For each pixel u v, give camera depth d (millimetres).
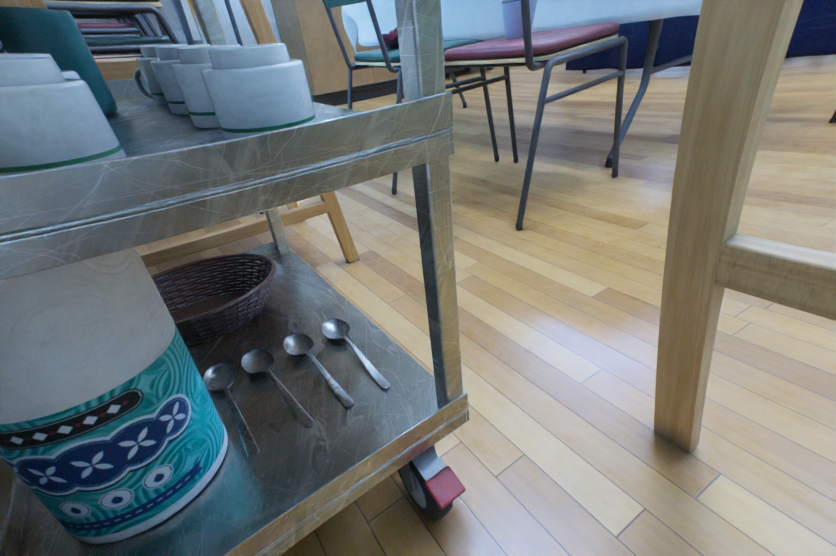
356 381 576
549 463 608
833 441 614
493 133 1768
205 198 266
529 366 770
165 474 429
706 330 466
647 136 1869
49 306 327
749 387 693
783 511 543
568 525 539
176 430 427
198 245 956
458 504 571
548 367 763
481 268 1087
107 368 364
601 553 513
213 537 425
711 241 406
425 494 517
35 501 492
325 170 302
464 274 1071
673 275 456
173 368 419
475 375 765
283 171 287
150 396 398
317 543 553
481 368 778
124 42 1264
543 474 595
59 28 529
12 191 223
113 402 375
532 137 1151
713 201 384
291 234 1413
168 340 415
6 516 452
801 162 1410
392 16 2178
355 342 648
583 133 2048
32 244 233
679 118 2027
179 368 428
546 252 1120
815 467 586
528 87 3333
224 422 544
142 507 427
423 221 389
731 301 873
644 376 727
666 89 2570
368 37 2384
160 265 1306
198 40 3201
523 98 2989
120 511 419
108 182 239
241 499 453
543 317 887
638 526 534
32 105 278
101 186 238
